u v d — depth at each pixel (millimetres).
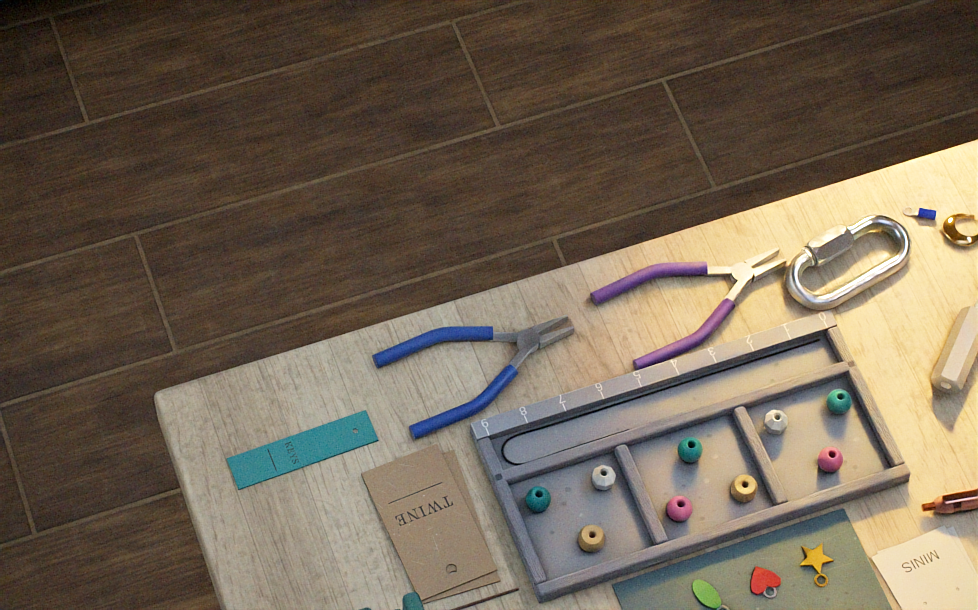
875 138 2689
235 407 1494
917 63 2739
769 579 1443
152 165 2646
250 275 2582
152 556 2421
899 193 1583
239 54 2721
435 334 1512
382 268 2590
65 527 2435
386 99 2697
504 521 1461
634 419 1492
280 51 2725
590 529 1442
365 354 1514
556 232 2618
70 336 2540
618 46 2740
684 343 1514
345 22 2746
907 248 1551
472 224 2620
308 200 2630
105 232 2603
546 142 2674
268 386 1501
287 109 2687
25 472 2462
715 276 1548
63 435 2484
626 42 2743
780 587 1443
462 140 2674
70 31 2730
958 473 1485
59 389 2510
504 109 2694
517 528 1446
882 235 1567
